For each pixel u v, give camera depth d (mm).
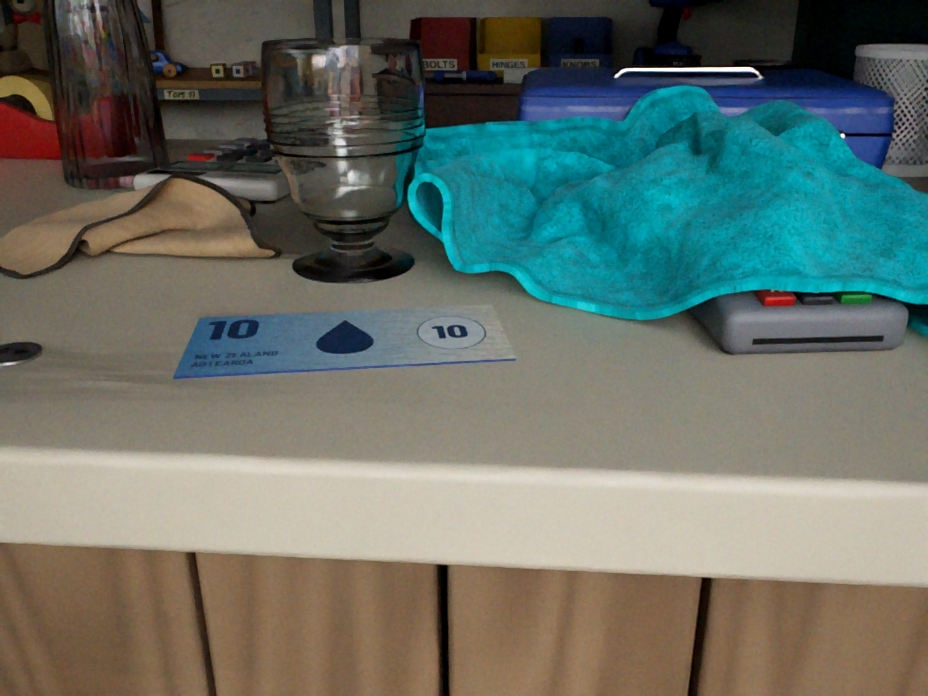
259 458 292
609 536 289
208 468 292
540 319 411
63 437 306
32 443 302
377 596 341
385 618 345
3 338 392
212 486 294
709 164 454
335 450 296
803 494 277
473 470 286
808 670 340
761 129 433
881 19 1830
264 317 413
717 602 331
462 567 330
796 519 280
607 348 378
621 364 362
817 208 397
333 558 303
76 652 369
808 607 328
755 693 346
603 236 482
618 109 580
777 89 575
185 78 2132
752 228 389
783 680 343
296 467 290
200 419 318
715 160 444
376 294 446
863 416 317
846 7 2045
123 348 381
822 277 369
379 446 298
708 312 384
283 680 362
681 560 290
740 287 370
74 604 359
